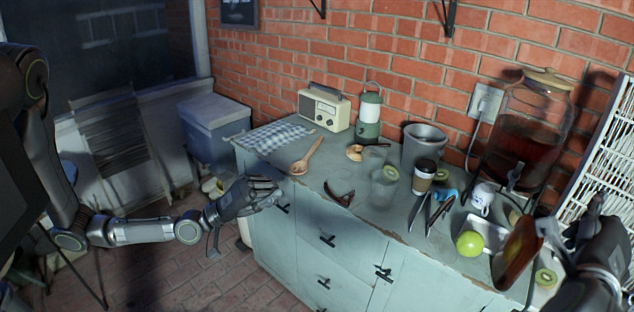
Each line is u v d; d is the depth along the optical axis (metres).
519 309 0.459
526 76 0.522
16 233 0.236
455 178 0.867
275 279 1.411
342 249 0.825
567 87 0.461
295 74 1.328
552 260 0.569
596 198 0.278
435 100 0.909
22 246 1.146
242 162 1.063
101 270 1.284
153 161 1.797
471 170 0.905
